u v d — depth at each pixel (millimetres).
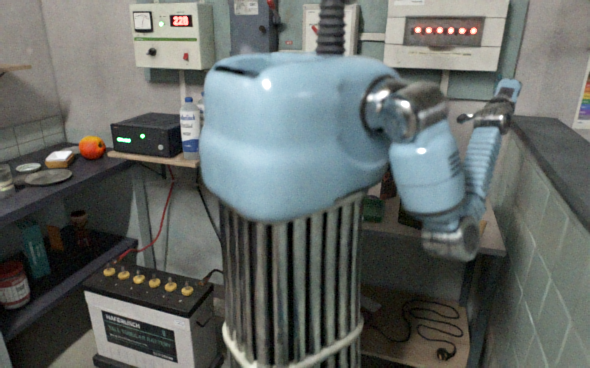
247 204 723
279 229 775
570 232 827
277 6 1585
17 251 2024
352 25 1438
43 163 1864
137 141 1671
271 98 657
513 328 1132
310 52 901
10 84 1884
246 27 1560
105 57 1959
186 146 1617
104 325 1692
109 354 1754
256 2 1514
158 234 2108
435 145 696
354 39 1457
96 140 1875
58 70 2084
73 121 2168
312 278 860
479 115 943
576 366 722
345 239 886
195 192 2056
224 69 788
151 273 1718
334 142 736
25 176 1702
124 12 1840
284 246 792
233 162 723
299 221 788
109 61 1959
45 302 1658
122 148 1710
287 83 661
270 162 683
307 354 950
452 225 767
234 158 720
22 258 1970
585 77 1347
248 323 881
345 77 722
